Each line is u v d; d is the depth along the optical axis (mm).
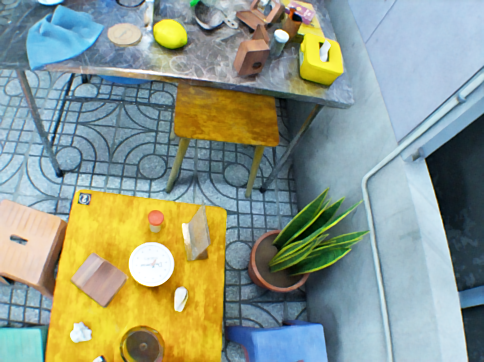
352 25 1203
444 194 1745
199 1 876
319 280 1301
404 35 900
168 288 800
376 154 1019
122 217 846
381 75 1013
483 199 1473
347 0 1245
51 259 962
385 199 956
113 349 695
